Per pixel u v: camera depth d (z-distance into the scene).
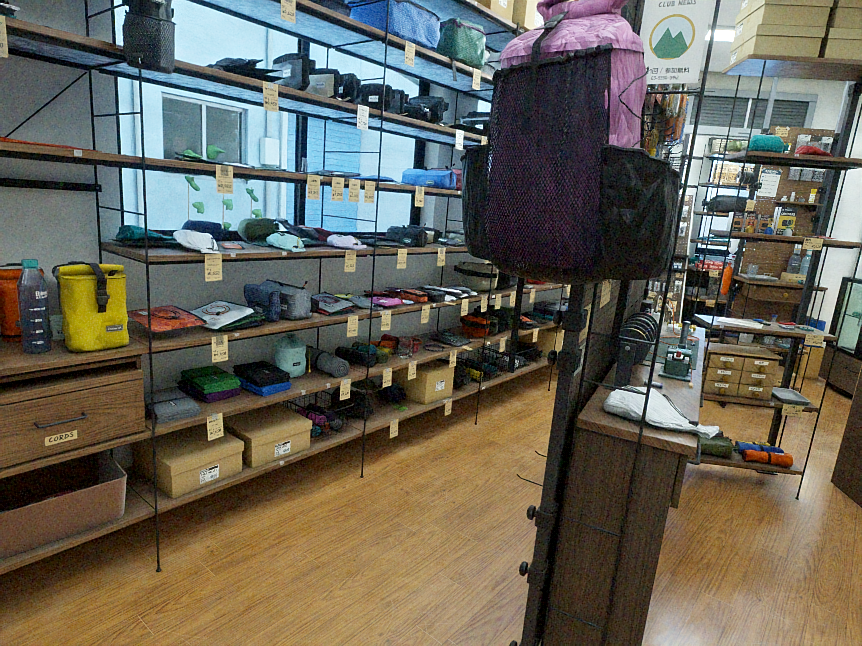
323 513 2.146
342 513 2.156
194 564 1.802
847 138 2.454
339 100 1.937
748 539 2.210
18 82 1.527
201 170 1.627
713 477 2.722
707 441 2.619
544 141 0.900
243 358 2.277
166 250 1.673
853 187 4.649
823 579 1.996
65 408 1.464
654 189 0.892
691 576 1.951
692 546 2.131
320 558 1.882
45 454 1.449
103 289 1.476
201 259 1.661
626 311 2.063
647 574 1.264
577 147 0.885
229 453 1.916
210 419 1.797
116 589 1.666
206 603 1.640
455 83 2.737
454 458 2.694
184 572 1.761
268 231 2.092
